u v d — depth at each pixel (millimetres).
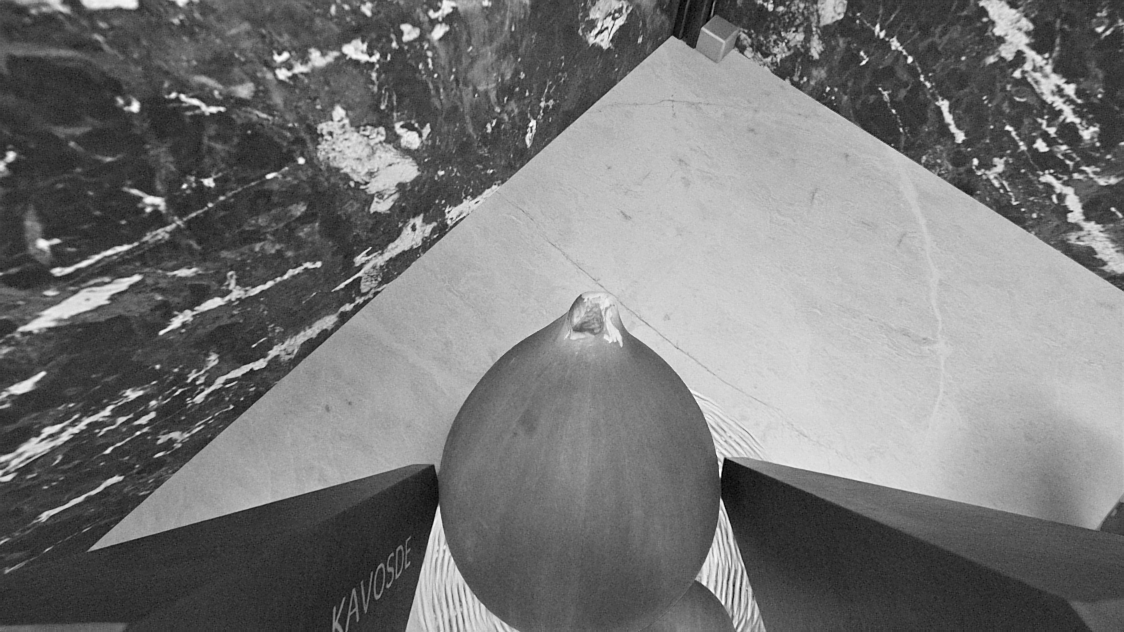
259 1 228
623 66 522
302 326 398
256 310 349
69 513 339
